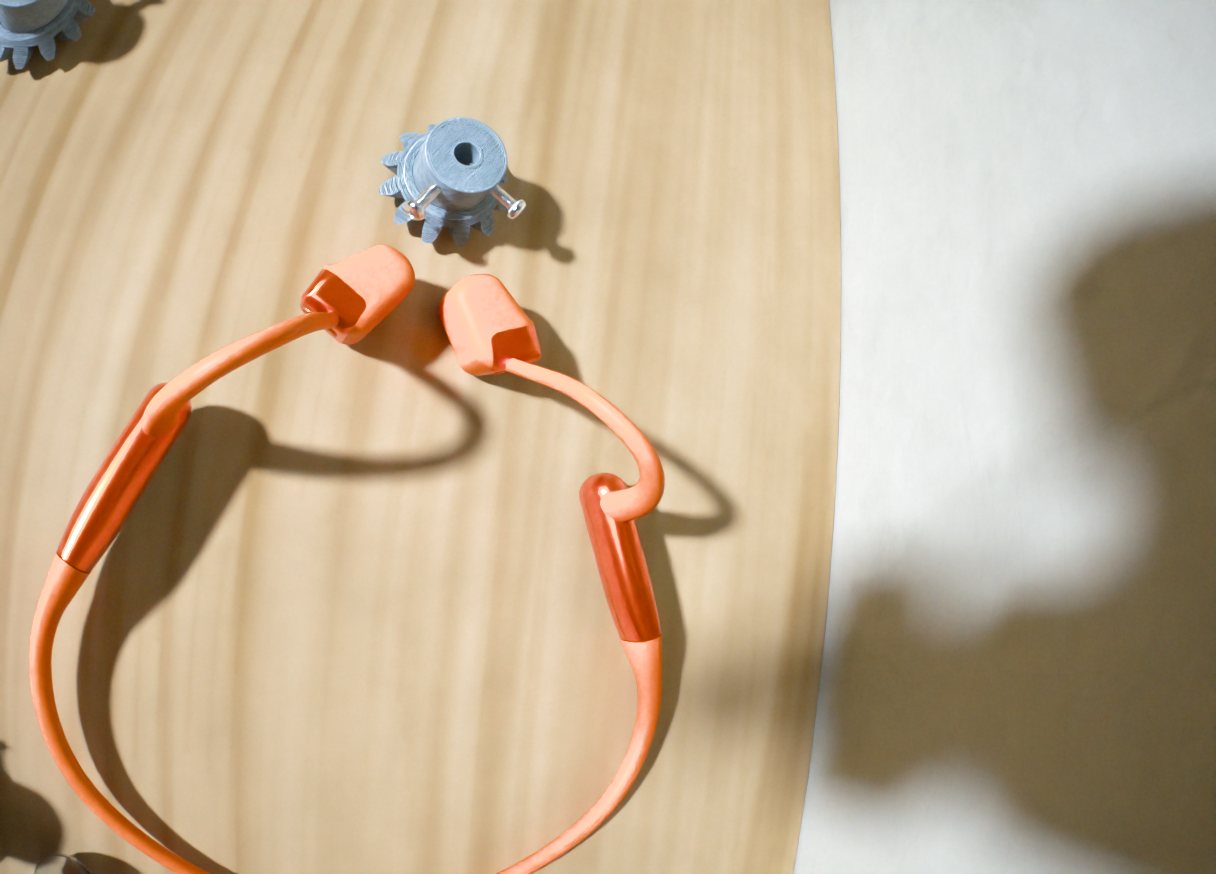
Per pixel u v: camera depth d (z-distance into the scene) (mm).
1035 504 163
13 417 115
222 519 137
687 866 181
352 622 148
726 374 209
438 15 177
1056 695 144
